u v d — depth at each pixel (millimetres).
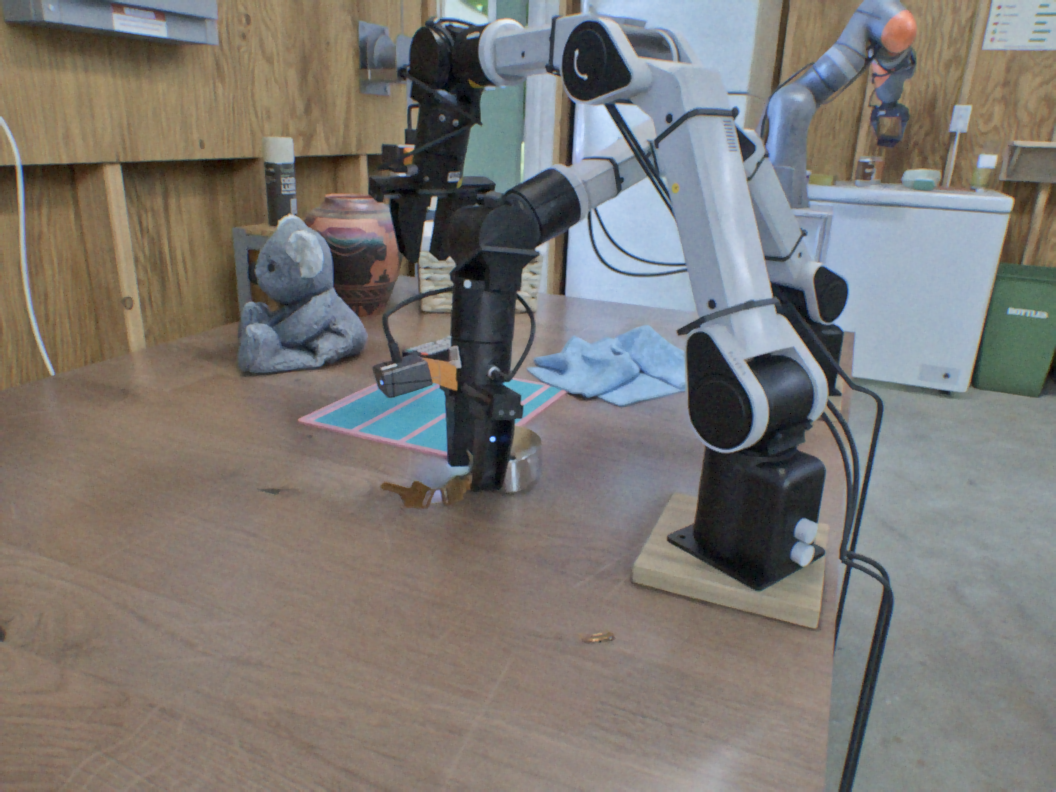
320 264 999
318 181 2137
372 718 443
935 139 3681
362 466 761
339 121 2021
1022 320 3280
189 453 774
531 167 3459
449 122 796
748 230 564
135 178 1604
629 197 3466
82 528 629
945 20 3529
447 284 1361
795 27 3735
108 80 1403
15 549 595
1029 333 3284
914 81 3646
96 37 1369
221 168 1811
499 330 674
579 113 3383
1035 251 3654
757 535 559
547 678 480
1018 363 3340
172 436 813
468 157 3562
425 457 787
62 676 465
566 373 1021
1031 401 3308
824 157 3893
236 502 681
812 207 3009
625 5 3234
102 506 665
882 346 3329
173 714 440
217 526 640
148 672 471
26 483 699
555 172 690
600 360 1016
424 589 566
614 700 464
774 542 551
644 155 706
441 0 2398
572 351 1131
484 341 671
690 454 821
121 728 428
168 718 437
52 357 1500
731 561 579
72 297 1517
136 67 1451
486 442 653
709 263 553
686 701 466
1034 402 3297
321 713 445
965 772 1347
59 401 896
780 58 3840
